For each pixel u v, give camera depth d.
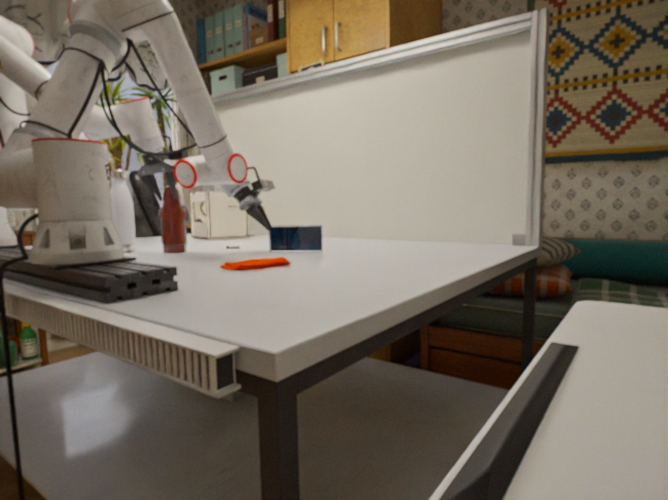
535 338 1.474
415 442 1.116
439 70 1.497
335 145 1.790
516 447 0.250
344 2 2.027
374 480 0.966
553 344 0.435
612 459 0.248
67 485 0.967
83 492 0.942
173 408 1.329
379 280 0.782
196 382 0.436
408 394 1.398
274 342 0.437
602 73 1.984
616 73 1.949
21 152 0.784
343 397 1.384
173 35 0.935
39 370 1.663
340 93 1.750
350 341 0.507
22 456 1.084
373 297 0.640
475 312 1.585
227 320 0.525
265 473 0.447
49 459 1.069
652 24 1.860
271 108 1.984
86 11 0.920
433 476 0.976
